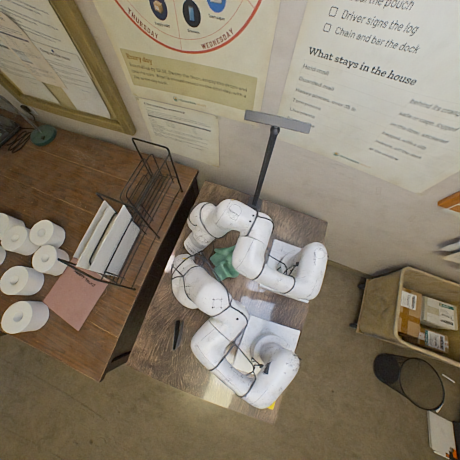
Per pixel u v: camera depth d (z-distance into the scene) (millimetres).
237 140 900
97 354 845
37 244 908
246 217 560
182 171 1159
